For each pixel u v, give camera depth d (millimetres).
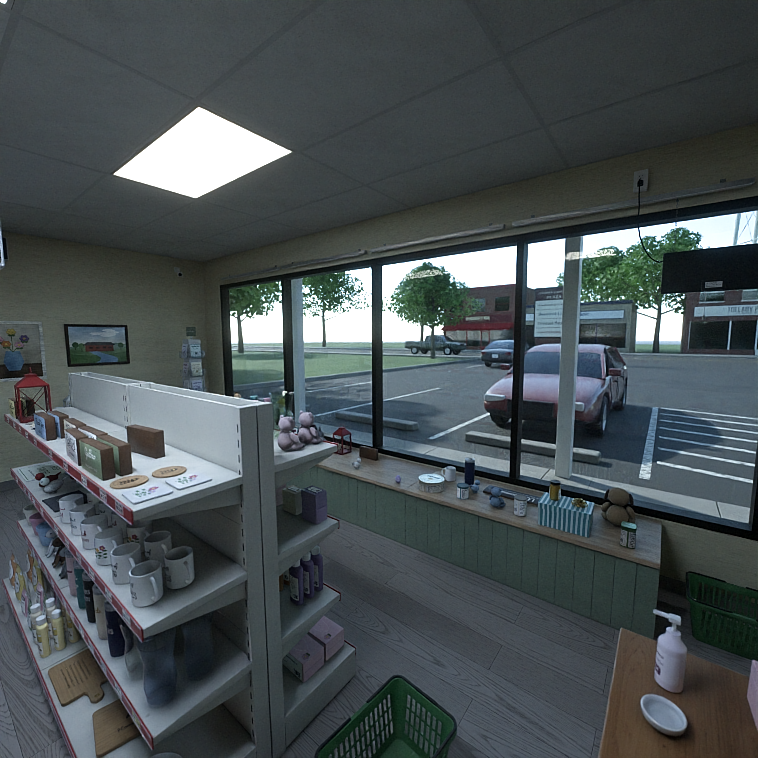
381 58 1444
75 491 1838
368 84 1595
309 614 1473
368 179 2565
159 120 1845
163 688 1154
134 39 1336
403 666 1764
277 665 1340
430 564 2569
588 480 4061
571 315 3960
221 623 1382
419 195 2856
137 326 4692
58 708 1412
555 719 1508
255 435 1212
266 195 2842
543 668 1747
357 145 2108
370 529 3013
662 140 2044
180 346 5127
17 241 3769
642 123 1881
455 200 2891
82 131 1932
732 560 2062
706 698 826
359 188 2718
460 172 2457
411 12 1236
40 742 1414
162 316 4919
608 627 1992
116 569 1143
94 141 2033
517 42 1363
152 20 1256
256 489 1227
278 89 1623
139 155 2196
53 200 2892
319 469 3332
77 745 1281
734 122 1862
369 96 1675
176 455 1390
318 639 1653
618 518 2141
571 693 1620
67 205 3001
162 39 1338
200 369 4901
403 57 1439
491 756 1374
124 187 2663
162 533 1293
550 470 4375
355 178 2548
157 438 1347
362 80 1569
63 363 4128
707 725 767
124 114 1791
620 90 1628
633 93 1648
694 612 1879
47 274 3972
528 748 1400
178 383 5135
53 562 1786
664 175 2104
